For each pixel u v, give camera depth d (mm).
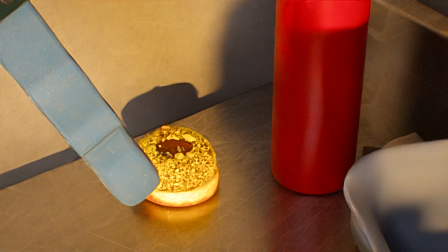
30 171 702
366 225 419
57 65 329
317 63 608
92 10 671
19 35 316
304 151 644
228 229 635
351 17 596
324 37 599
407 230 471
